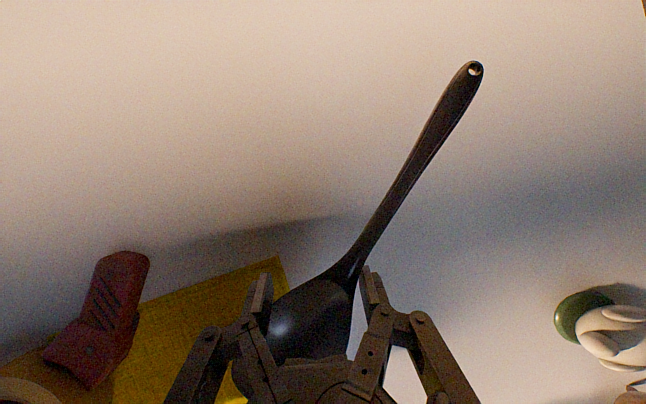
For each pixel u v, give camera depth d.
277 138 0.294
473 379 0.323
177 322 0.286
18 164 0.269
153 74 0.280
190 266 0.287
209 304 0.289
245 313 0.158
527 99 0.323
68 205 0.274
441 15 0.310
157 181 0.282
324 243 0.302
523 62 0.321
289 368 0.123
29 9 0.267
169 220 0.284
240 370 0.180
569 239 0.332
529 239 0.327
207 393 0.126
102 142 0.276
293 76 0.294
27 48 0.267
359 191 0.304
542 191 0.327
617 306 0.292
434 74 0.311
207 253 0.289
